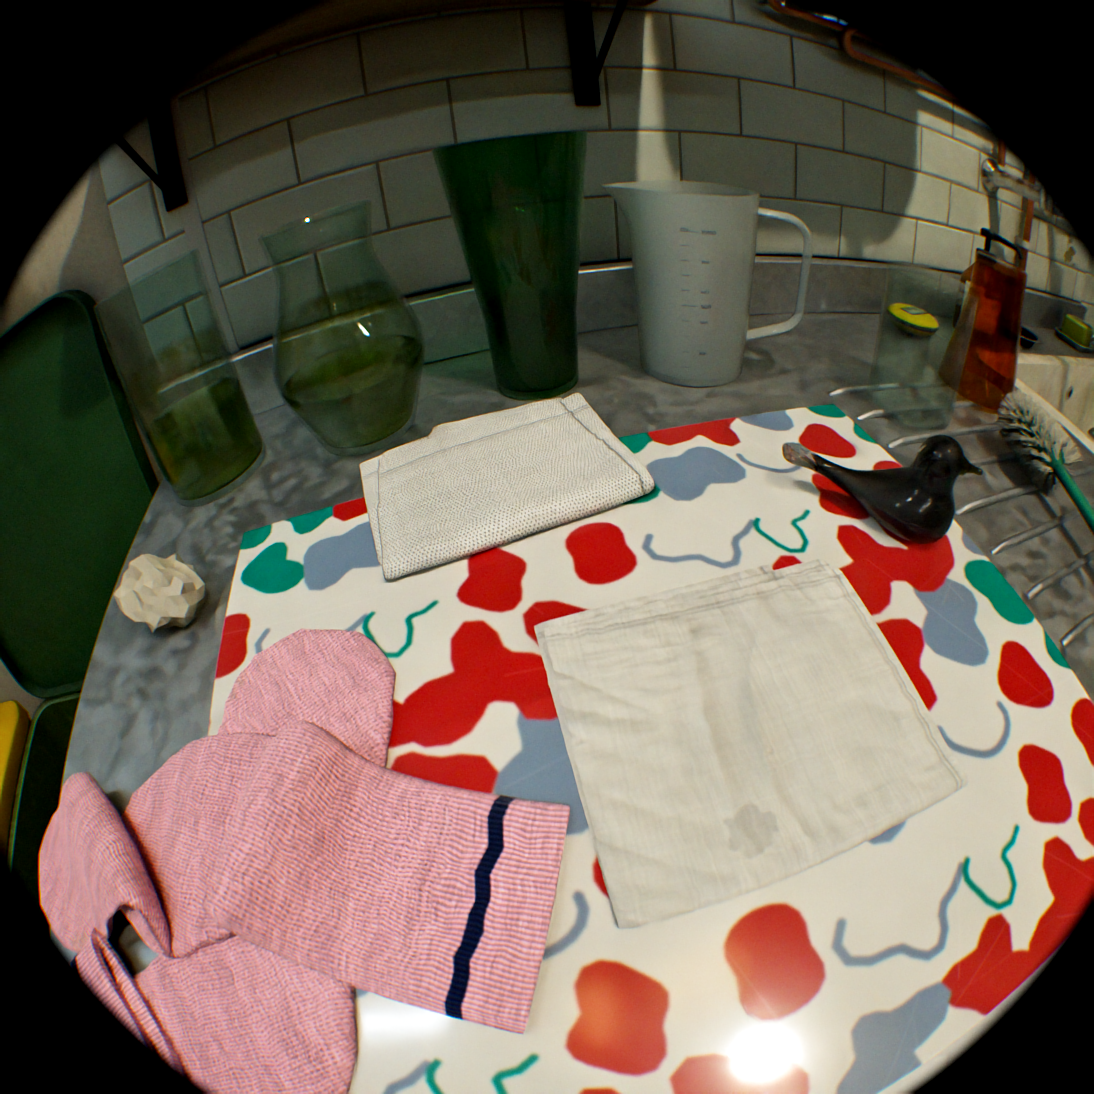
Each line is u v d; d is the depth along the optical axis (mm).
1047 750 190
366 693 252
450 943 170
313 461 423
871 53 337
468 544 315
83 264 335
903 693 229
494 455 377
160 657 289
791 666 246
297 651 272
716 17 318
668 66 364
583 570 307
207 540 367
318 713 245
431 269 481
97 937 145
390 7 238
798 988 149
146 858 188
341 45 284
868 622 261
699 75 373
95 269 347
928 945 146
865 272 549
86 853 162
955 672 234
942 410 417
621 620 275
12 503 434
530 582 304
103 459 461
